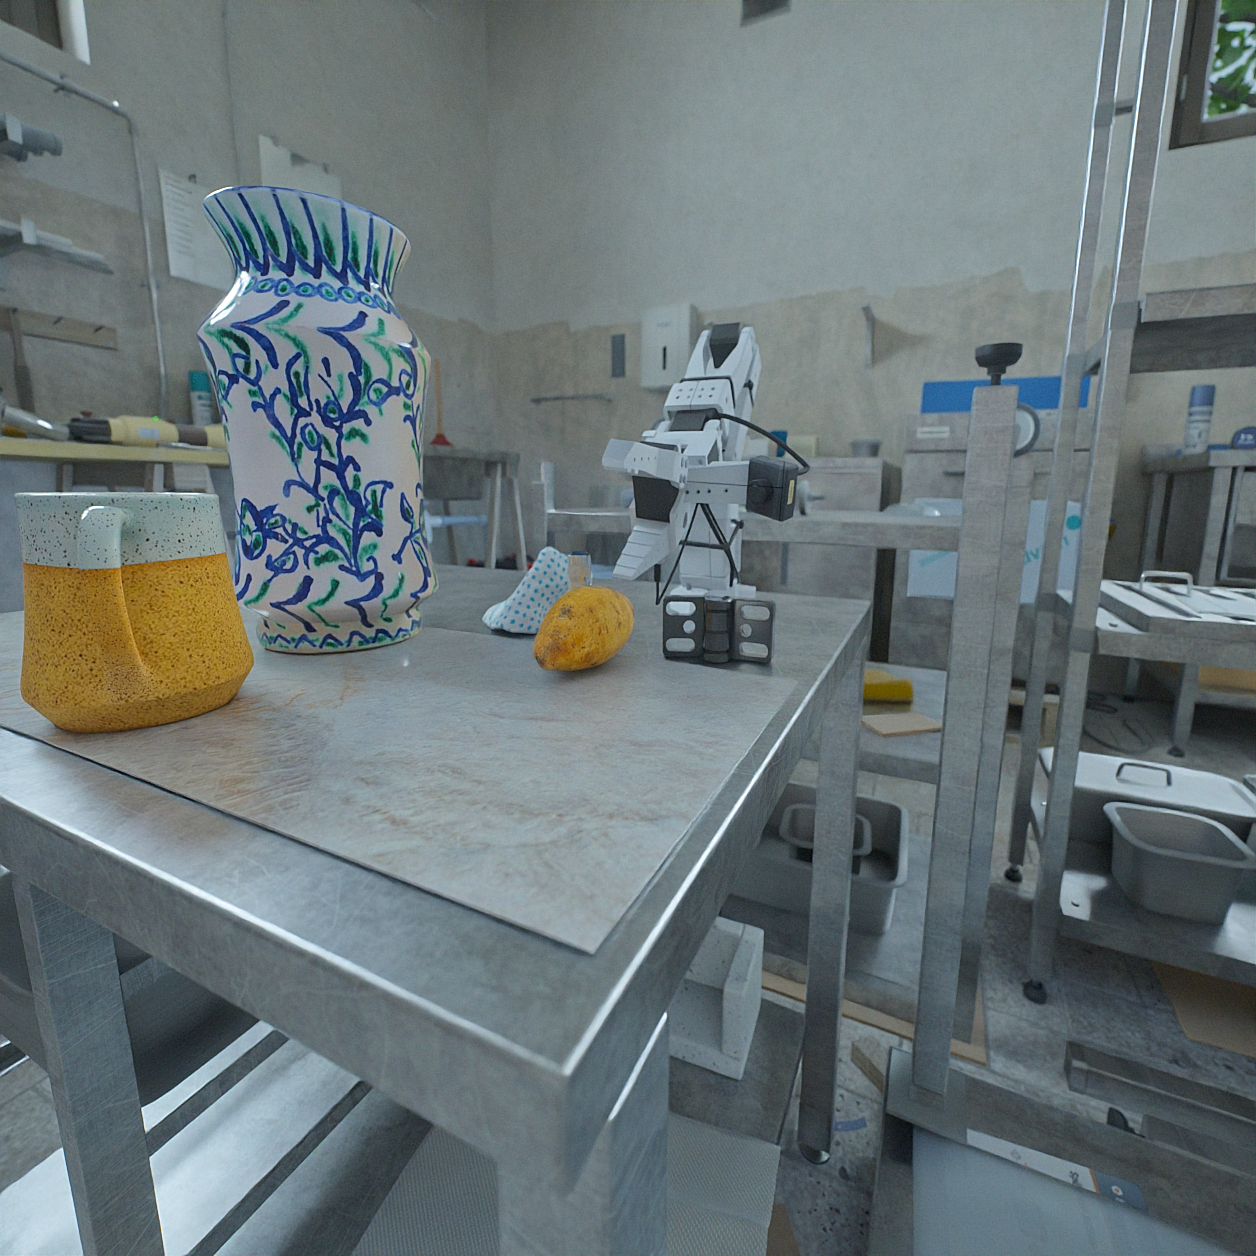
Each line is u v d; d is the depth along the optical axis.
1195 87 2.309
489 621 0.534
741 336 0.570
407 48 2.940
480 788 0.249
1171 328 0.955
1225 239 2.238
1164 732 2.173
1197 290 0.779
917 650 2.202
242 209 0.391
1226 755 1.986
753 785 0.262
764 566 3.123
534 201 3.417
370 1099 0.659
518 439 3.692
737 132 2.906
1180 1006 0.995
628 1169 0.167
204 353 0.413
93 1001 0.336
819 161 2.774
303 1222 0.549
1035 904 0.989
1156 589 1.121
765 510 0.456
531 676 0.399
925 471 2.089
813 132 2.767
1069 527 1.936
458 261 3.344
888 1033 0.942
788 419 2.996
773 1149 0.613
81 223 1.907
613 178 3.201
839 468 2.435
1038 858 1.404
